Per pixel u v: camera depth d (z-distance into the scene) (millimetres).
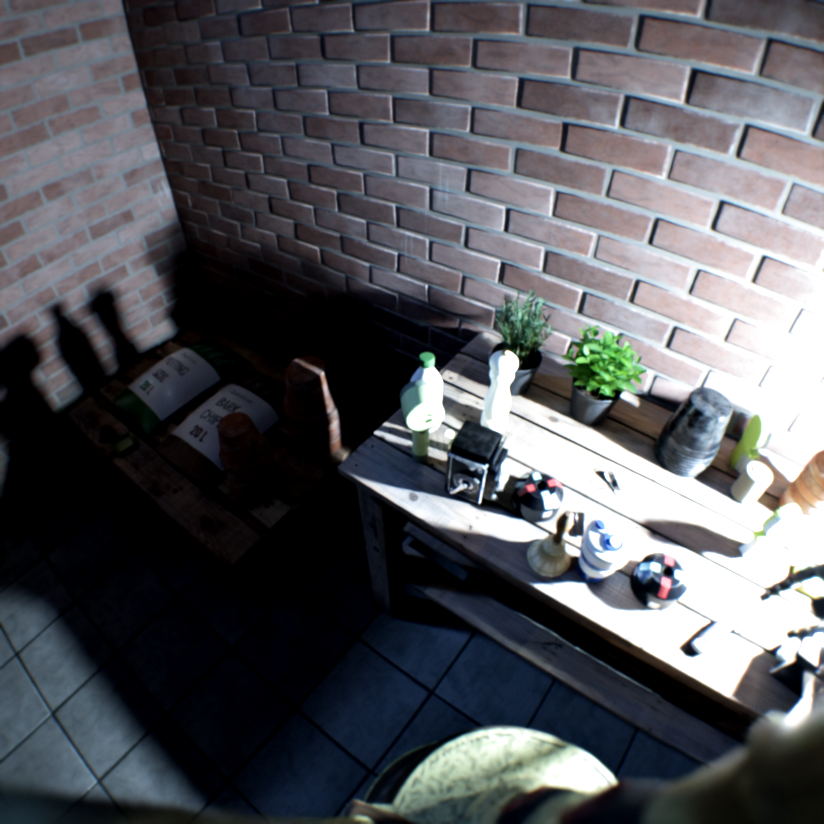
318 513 1761
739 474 984
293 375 1564
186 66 1449
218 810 1180
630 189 898
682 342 1019
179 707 1397
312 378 1550
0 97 1277
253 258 1911
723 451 1033
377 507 1118
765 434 881
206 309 2462
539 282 1176
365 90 1129
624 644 769
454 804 531
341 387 2076
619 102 803
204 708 1398
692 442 927
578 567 845
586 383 1042
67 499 1995
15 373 1763
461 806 528
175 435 1771
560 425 1113
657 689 1375
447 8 874
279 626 1600
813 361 838
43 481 2053
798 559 823
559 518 779
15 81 1288
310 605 1655
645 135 814
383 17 966
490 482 911
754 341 904
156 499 1643
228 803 1196
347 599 1668
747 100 660
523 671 1460
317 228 1568
